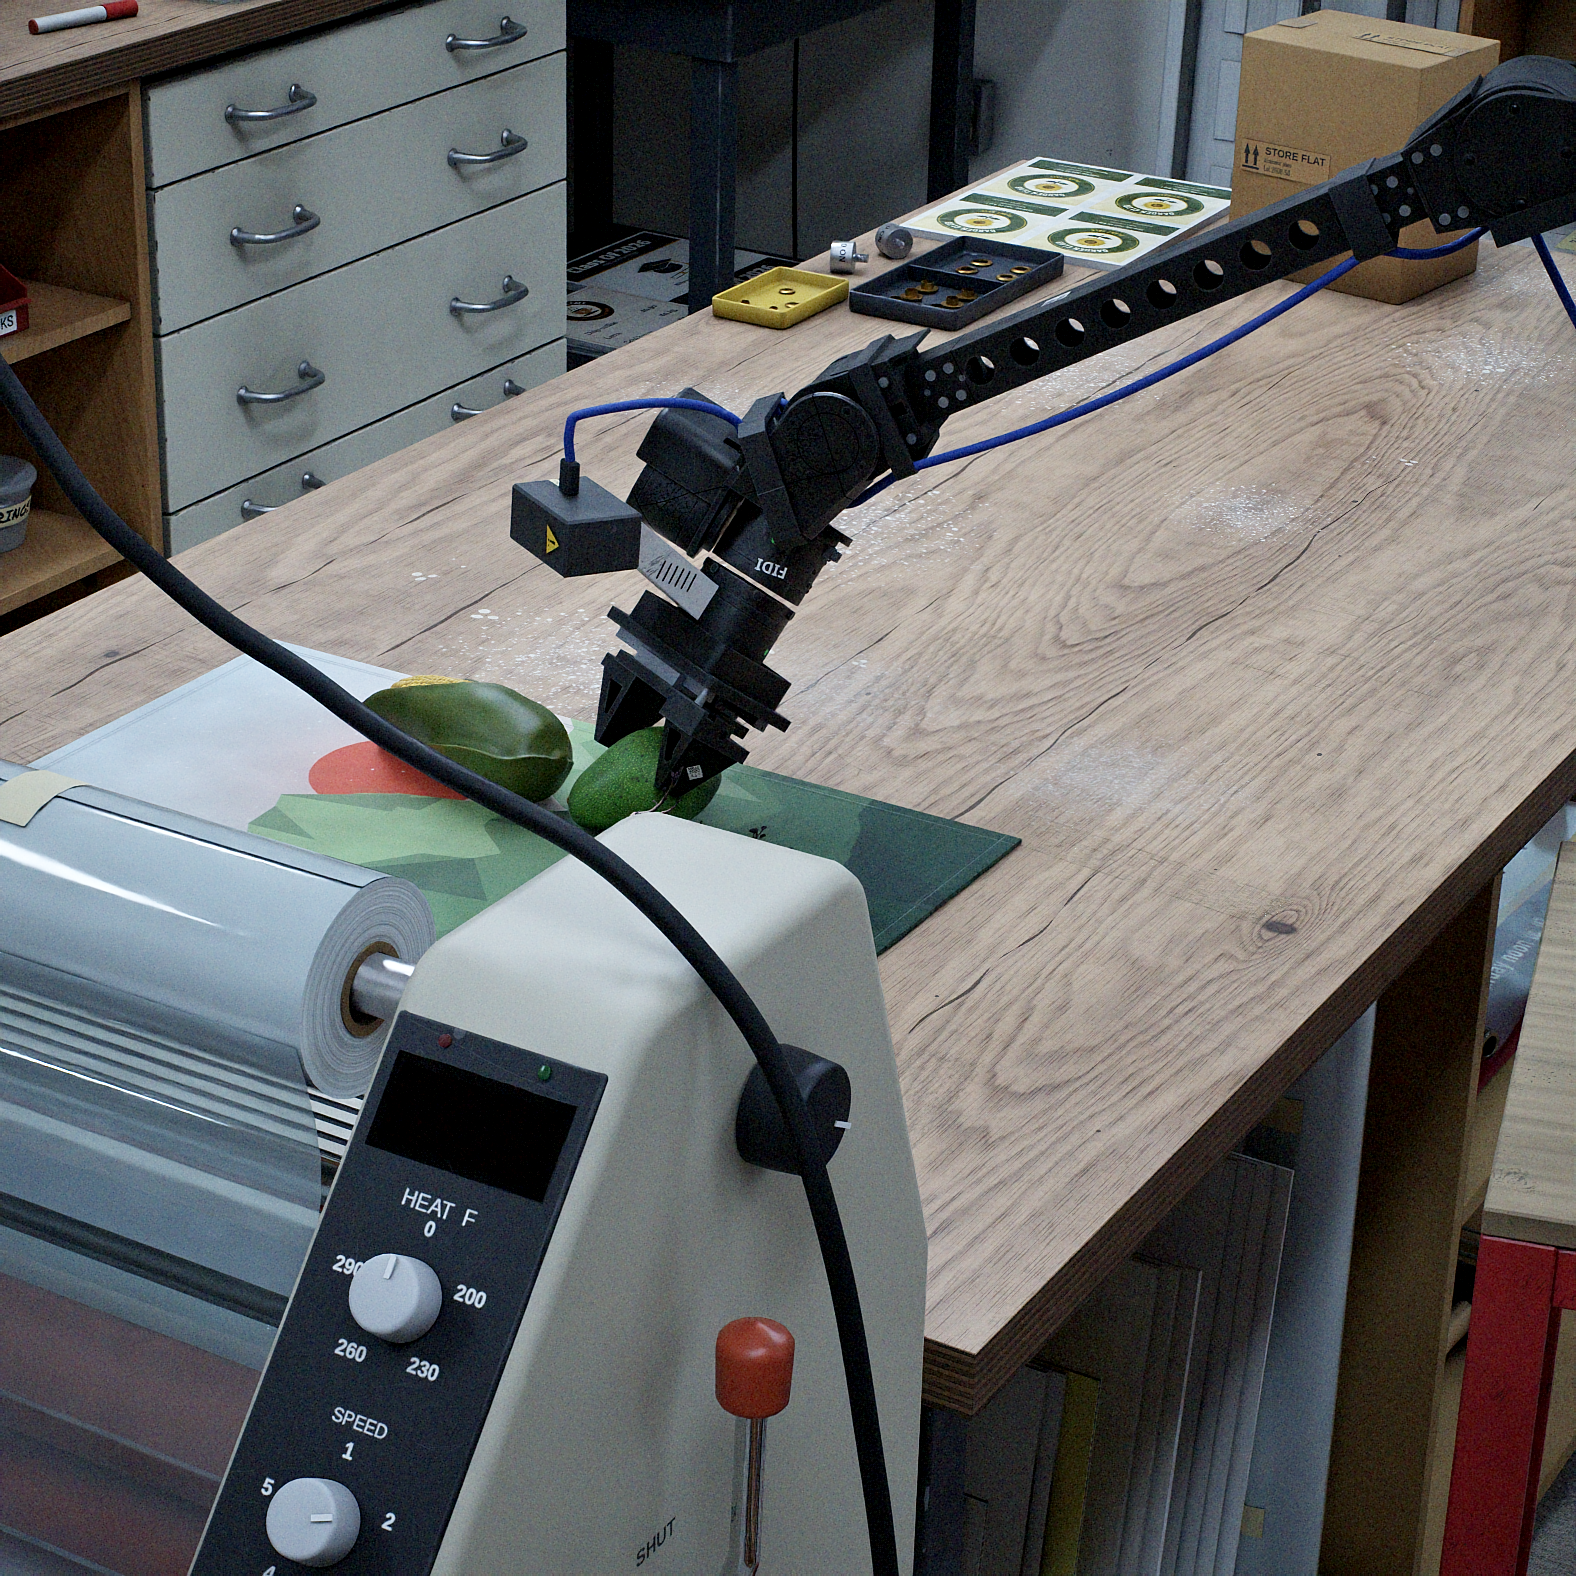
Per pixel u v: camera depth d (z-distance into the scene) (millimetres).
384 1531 1171
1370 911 1991
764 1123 1257
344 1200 1212
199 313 3892
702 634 1992
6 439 3971
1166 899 1999
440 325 4291
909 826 2068
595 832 2051
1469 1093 2471
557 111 4400
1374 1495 2630
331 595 2376
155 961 1353
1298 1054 1879
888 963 1922
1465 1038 2456
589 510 1931
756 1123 1258
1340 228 1844
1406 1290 2553
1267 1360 2419
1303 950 1947
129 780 2099
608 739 2056
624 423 2700
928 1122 1770
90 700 2211
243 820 2054
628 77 5596
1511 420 2756
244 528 2483
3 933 1389
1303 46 2995
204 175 3846
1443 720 2233
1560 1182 1827
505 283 4384
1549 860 3030
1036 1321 1643
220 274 3907
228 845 1367
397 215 4164
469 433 2672
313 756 2136
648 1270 1233
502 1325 1176
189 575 2402
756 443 1954
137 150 3741
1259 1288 2352
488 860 2015
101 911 1364
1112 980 1910
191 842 1371
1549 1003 2002
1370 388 2818
